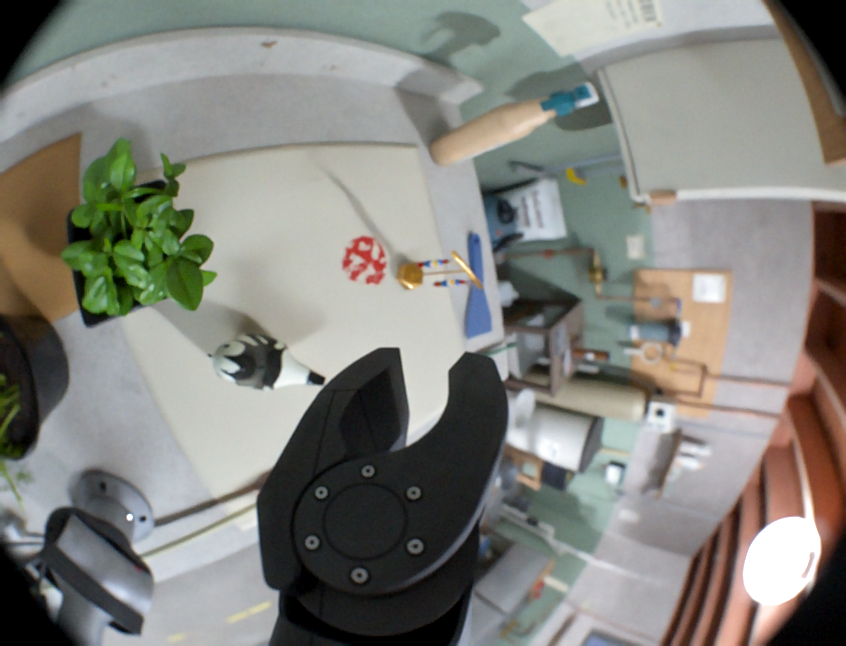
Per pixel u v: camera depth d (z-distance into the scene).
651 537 1.443
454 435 0.084
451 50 0.296
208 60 0.158
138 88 0.130
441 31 0.248
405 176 0.380
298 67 0.240
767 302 0.688
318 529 0.057
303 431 0.088
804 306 0.479
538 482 2.019
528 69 0.353
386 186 0.361
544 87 0.419
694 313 1.076
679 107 0.242
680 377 1.210
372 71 0.294
